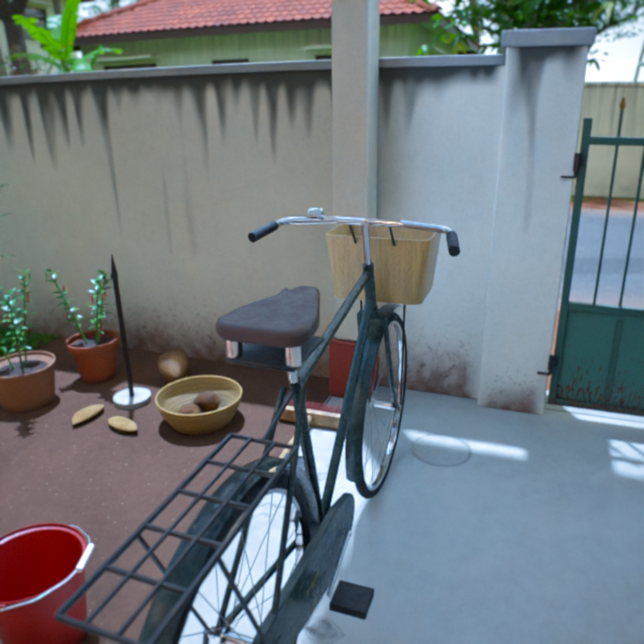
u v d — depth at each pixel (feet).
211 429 8.329
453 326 9.011
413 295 5.841
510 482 7.219
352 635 5.140
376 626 5.228
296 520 4.442
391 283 5.865
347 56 7.626
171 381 9.587
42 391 9.074
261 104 8.850
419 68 7.924
